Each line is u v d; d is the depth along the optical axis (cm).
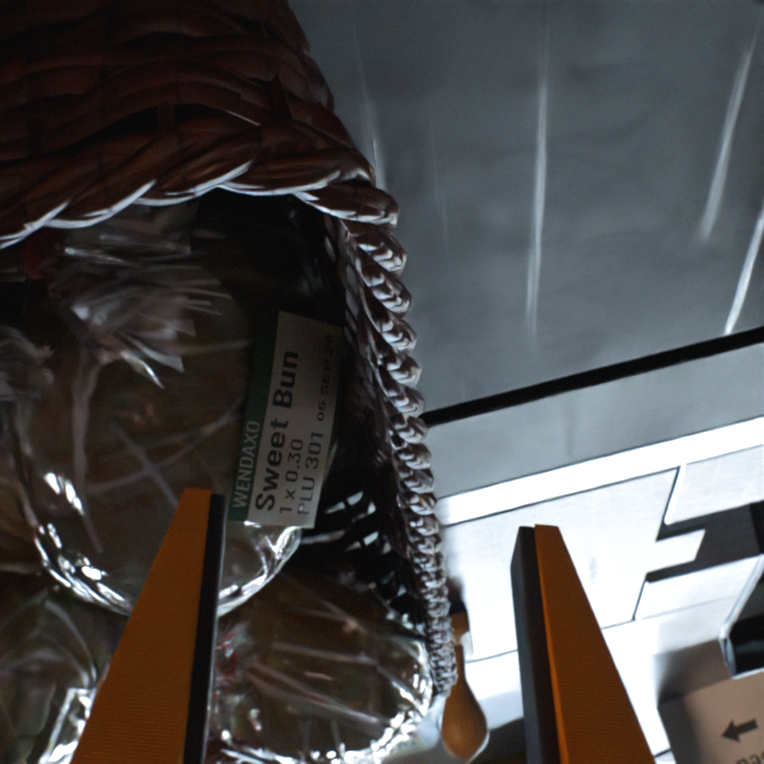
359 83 37.7
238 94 24.3
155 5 24.6
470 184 43.2
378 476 51.7
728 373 61.3
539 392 59.3
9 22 25.1
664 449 67.9
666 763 163.4
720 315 55.7
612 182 45.0
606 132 42.4
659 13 37.9
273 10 26.6
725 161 45.4
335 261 34.1
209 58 24.7
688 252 50.4
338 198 24.0
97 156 22.4
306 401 36.0
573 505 72.2
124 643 13.2
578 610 14.4
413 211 43.9
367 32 35.9
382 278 26.8
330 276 38.6
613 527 76.9
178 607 13.6
